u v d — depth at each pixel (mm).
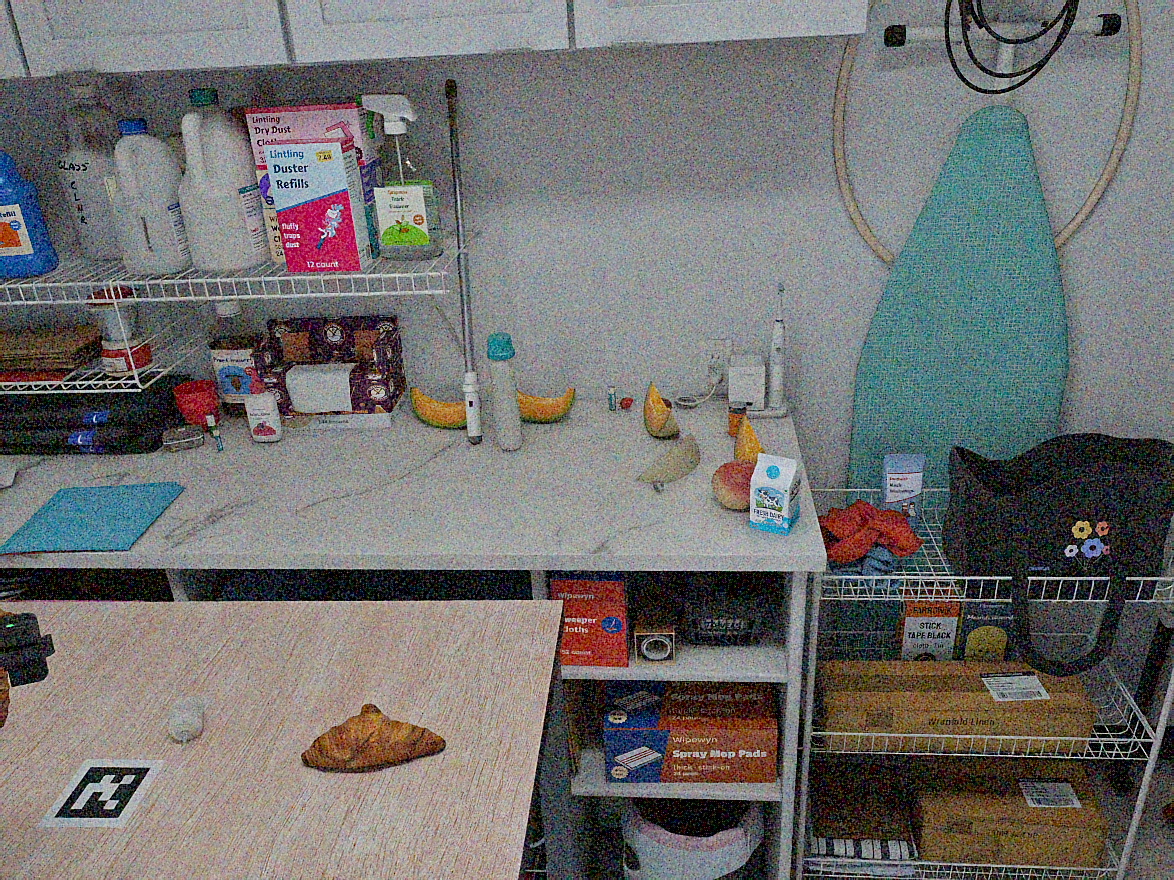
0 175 1546
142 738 1120
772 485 1374
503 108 1682
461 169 1736
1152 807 2069
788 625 1468
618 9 1295
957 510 1546
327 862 943
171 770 1070
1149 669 1963
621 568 1388
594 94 1658
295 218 1510
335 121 1512
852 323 1800
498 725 1108
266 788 1038
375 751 1038
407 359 1914
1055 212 1678
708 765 1611
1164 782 2130
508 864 930
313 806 1010
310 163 1468
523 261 1803
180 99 1725
